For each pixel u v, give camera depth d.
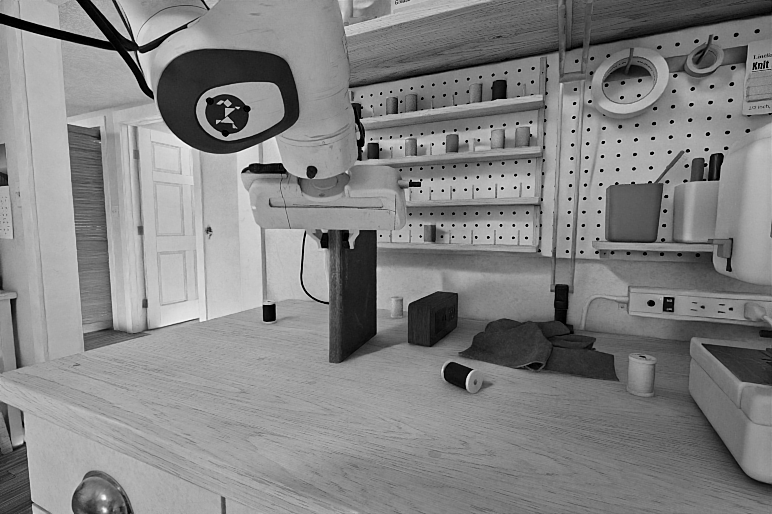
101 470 0.444
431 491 0.281
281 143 0.387
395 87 0.850
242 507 0.344
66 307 1.728
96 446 0.444
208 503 0.364
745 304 0.609
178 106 0.289
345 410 0.405
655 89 0.608
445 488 0.284
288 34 0.300
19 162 1.612
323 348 0.611
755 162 0.305
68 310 1.736
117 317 3.791
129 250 3.630
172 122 0.300
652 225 0.598
